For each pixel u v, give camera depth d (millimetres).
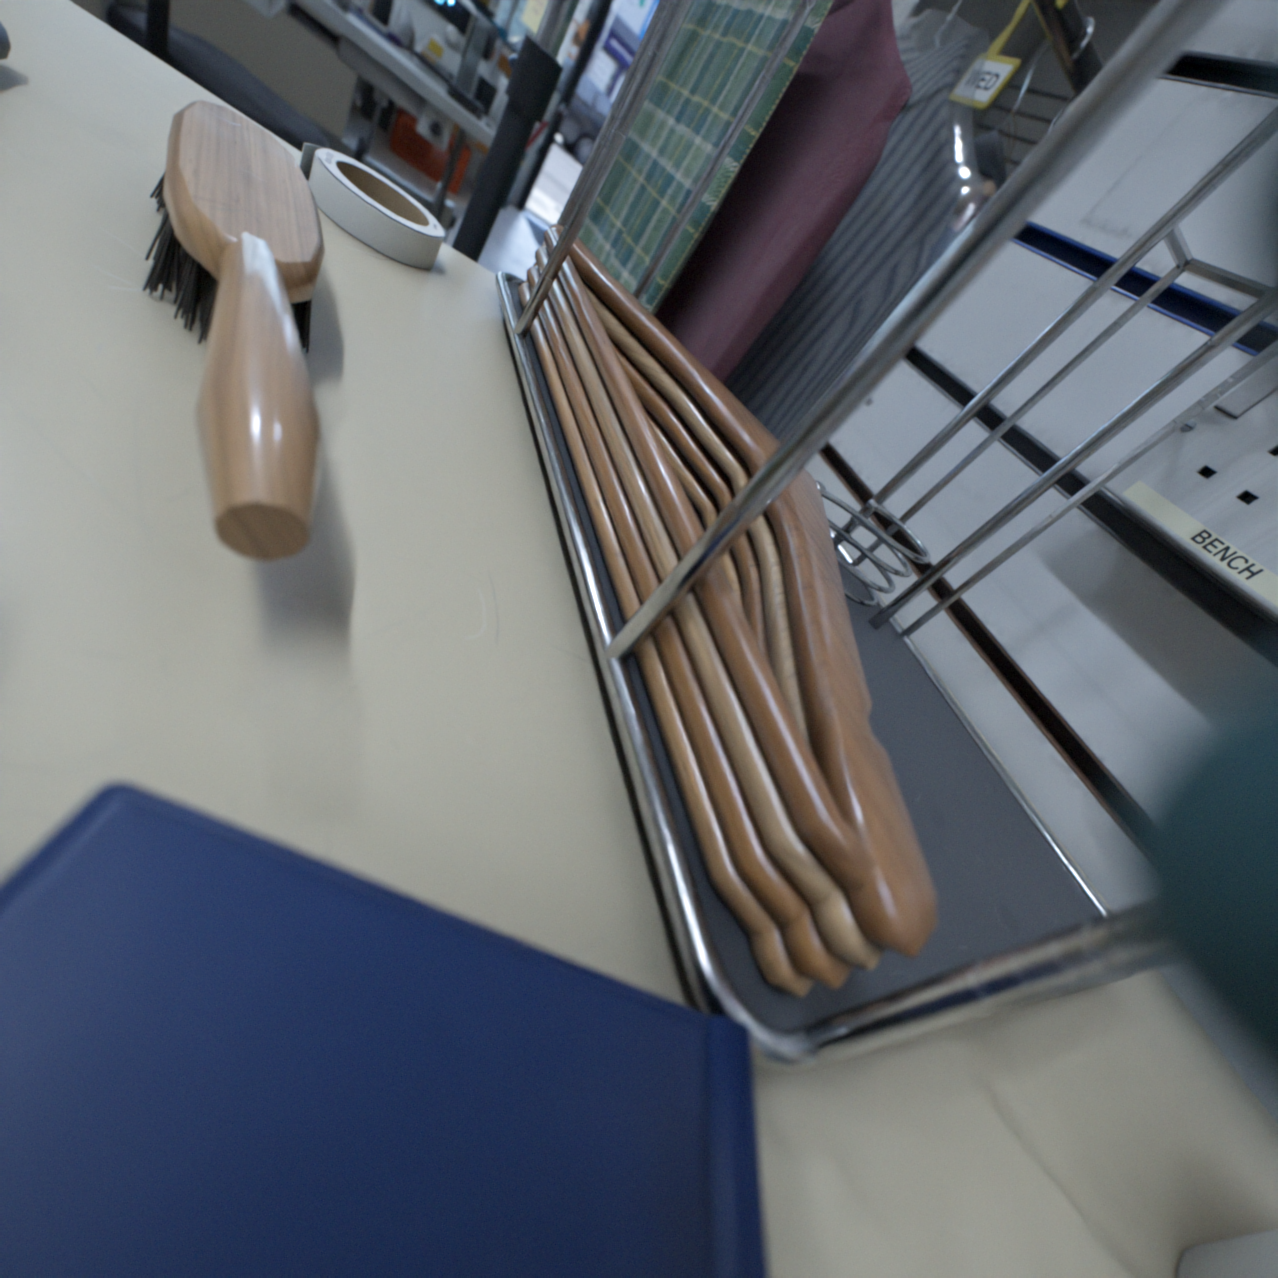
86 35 294
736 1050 110
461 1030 86
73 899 72
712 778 151
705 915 137
